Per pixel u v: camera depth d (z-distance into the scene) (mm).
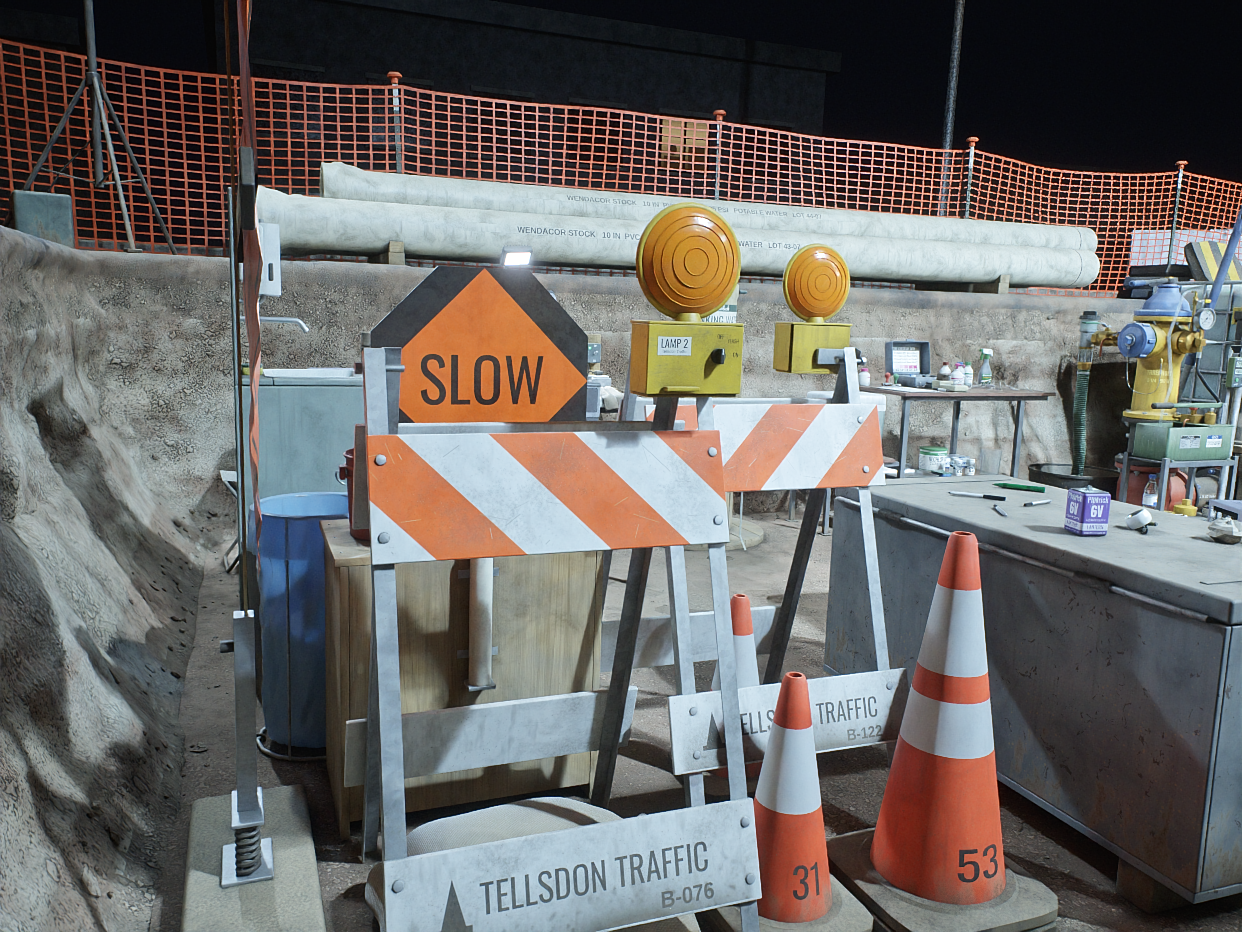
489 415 2048
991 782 1864
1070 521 2249
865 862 1964
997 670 2276
